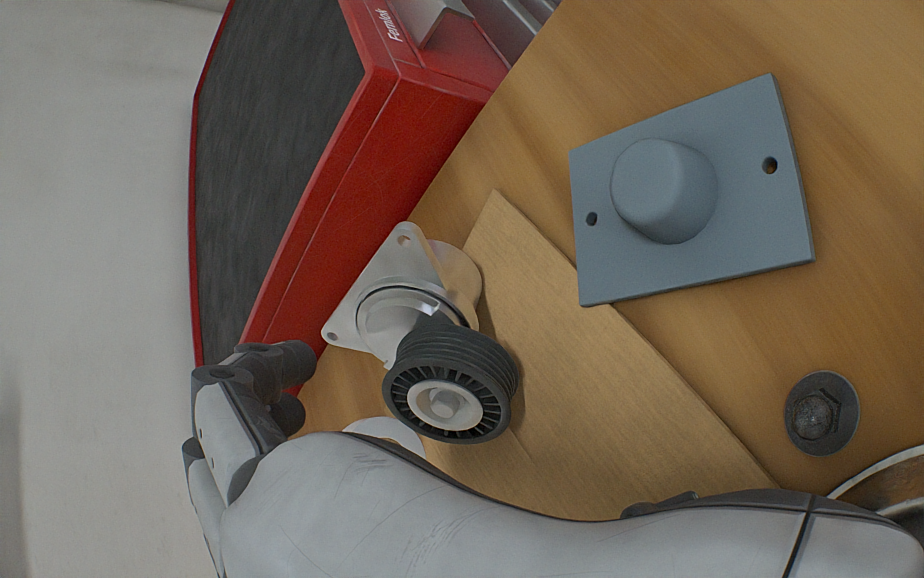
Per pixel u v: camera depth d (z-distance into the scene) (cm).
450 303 25.5
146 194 74.1
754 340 18.7
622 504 22.1
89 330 56.1
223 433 9.3
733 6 19.6
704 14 20.7
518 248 28.5
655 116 21.9
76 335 54.6
